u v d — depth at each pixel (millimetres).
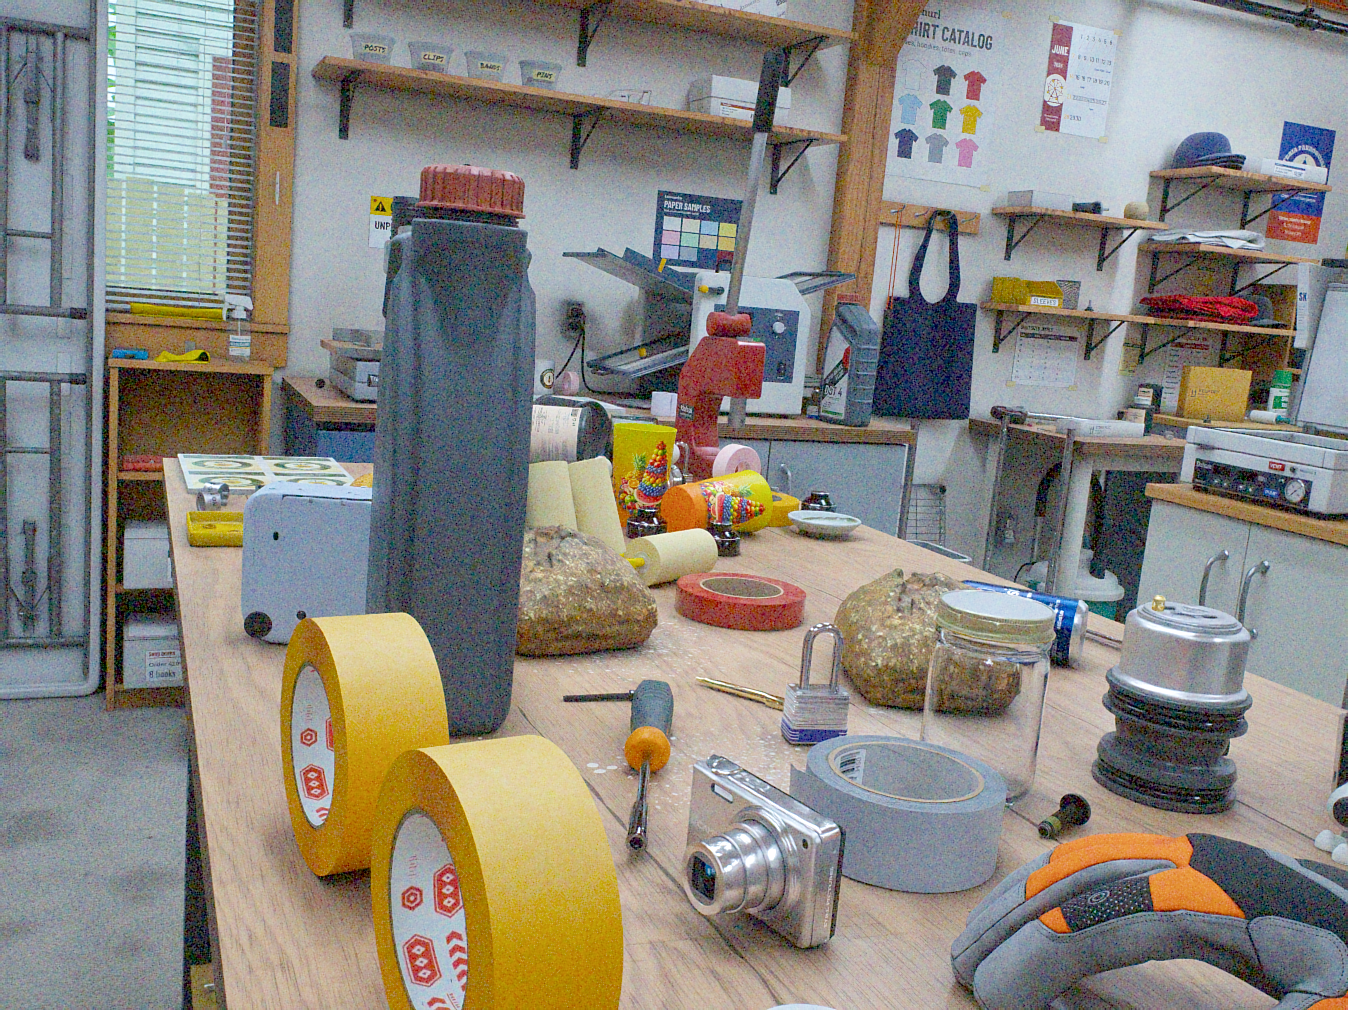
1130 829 747
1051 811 764
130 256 3229
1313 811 803
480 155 3504
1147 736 793
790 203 3911
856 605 984
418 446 757
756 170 1822
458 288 754
